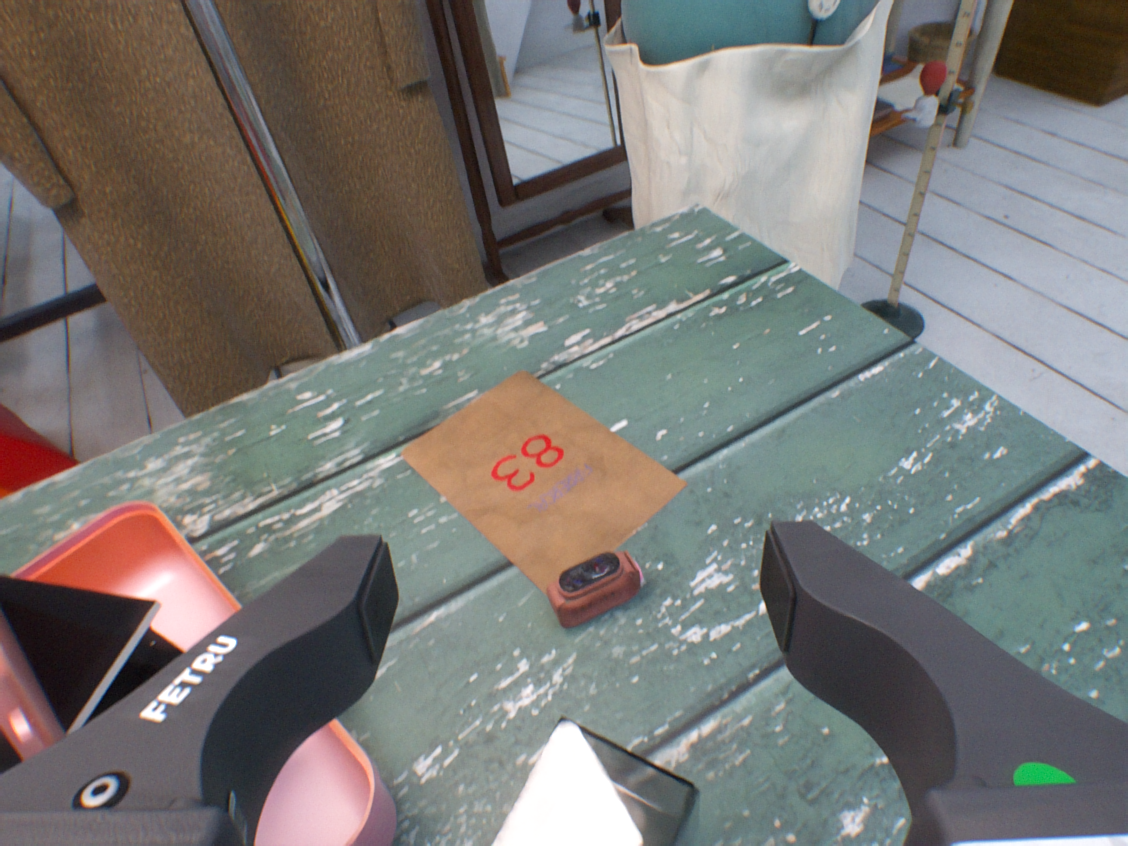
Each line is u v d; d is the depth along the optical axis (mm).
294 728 119
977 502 521
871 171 2239
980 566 484
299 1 864
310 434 655
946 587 477
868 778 400
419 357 717
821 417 597
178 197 924
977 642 106
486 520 560
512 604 506
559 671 467
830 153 1004
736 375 645
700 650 466
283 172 709
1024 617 455
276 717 114
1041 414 1467
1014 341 1628
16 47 718
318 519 583
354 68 927
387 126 983
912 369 624
